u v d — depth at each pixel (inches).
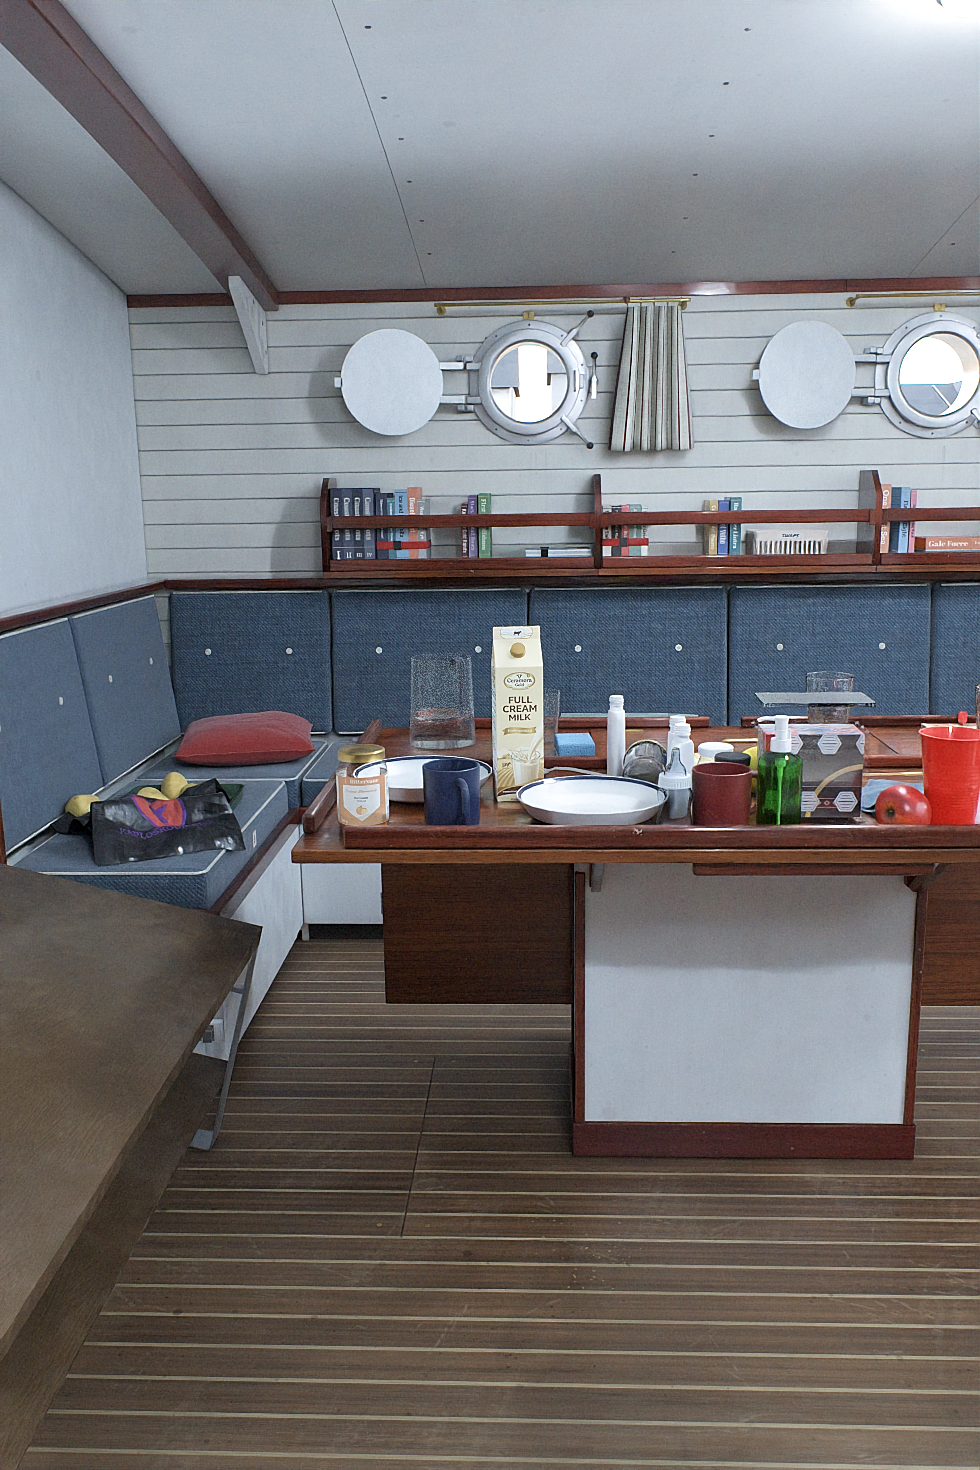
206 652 144.58
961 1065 99.16
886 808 62.92
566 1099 94.58
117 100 86.92
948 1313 69.57
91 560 128.55
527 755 71.48
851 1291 71.59
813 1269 73.65
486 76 88.32
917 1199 80.69
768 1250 75.54
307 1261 75.12
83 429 126.51
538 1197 81.55
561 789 71.31
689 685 142.49
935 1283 72.20
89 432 128.18
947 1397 63.18
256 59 85.20
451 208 115.36
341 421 141.88
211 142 99.95
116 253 126.80
